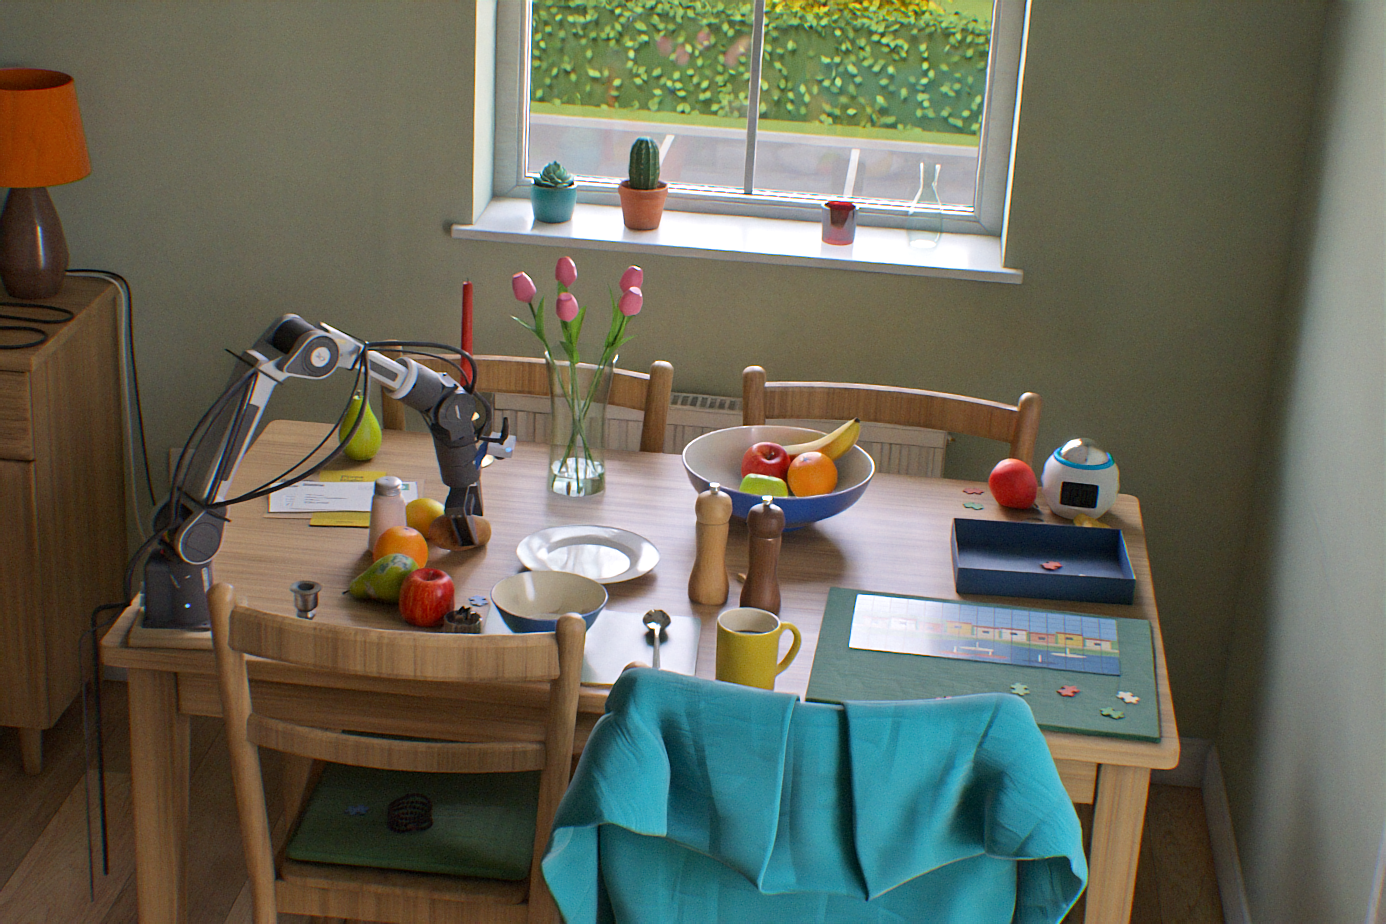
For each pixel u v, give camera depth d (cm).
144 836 323.6
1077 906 402.5
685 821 284.0
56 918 384.2
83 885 393.5
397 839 322.4
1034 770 274.2
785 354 421.6
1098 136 400.8
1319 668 344.6
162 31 412.7
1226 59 393.6
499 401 419.9
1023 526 353.0
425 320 427.1
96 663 319.5
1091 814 307.8
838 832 281.6
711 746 278.4
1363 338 333.9
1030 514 366.3
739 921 293.4
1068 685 311.4
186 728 321.4
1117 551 353.5
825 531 356.4
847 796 279.5
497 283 422.9
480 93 415.3
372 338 429.5
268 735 305.3
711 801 280.6
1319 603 349.2
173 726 316.6
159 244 427.5
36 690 412.7
